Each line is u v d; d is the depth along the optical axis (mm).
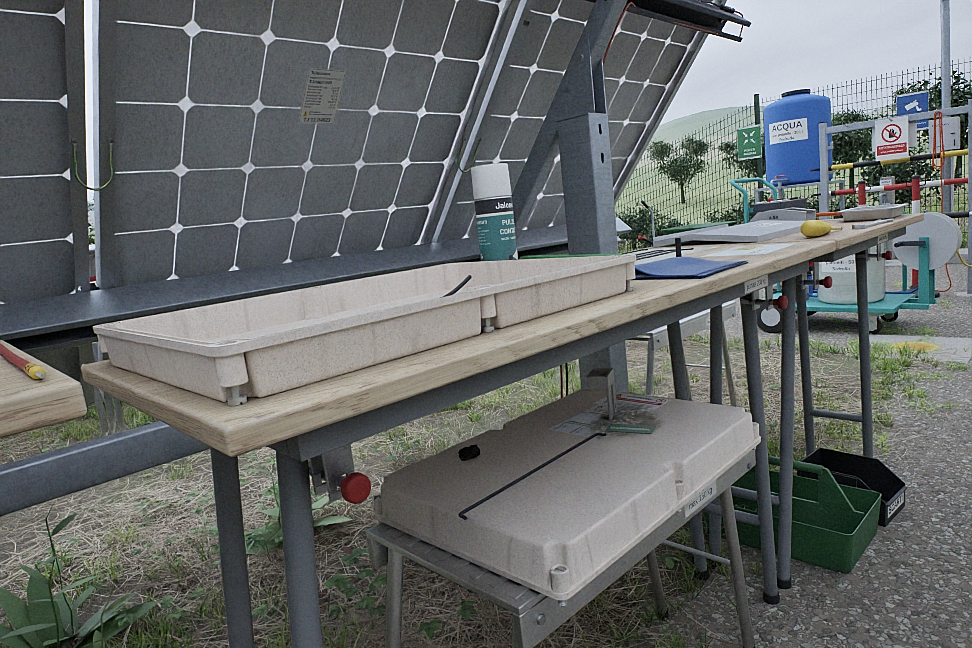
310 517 570
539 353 638
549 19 1790
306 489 564
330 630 1430
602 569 711
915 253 3499
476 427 2804
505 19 1638
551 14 1782
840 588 1393
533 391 3146
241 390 459
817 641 1238
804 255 1058
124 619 1419
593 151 1738
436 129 1806
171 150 1347
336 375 499
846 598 1356
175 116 1302
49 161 1201
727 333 3982
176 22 1180
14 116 1111
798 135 6350
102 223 1317
